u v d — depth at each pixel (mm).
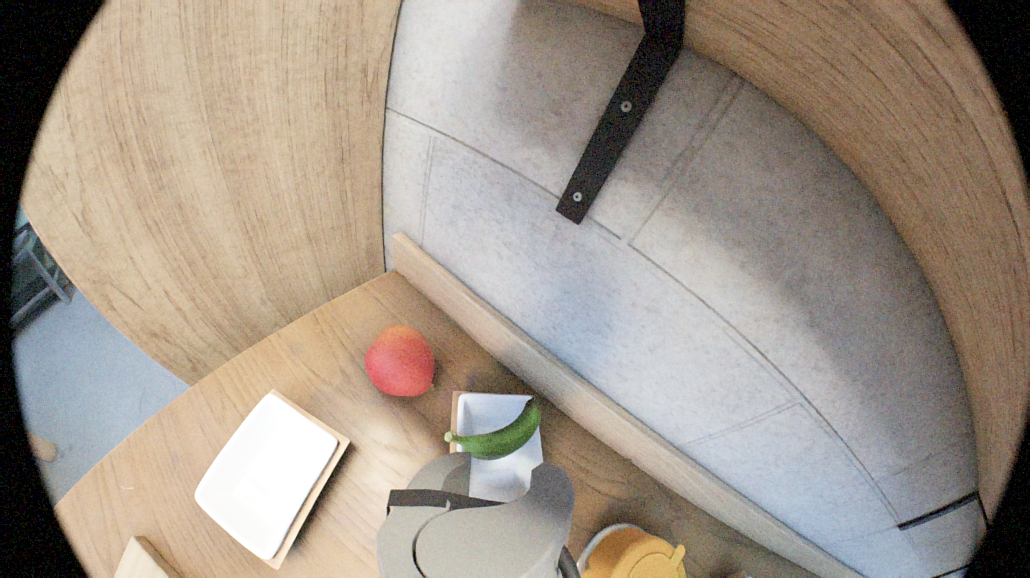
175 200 95
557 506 91
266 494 117
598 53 116
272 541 88
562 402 293
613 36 106
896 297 72
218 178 122
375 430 211
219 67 72
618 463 279
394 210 314
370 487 175
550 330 265
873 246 76
